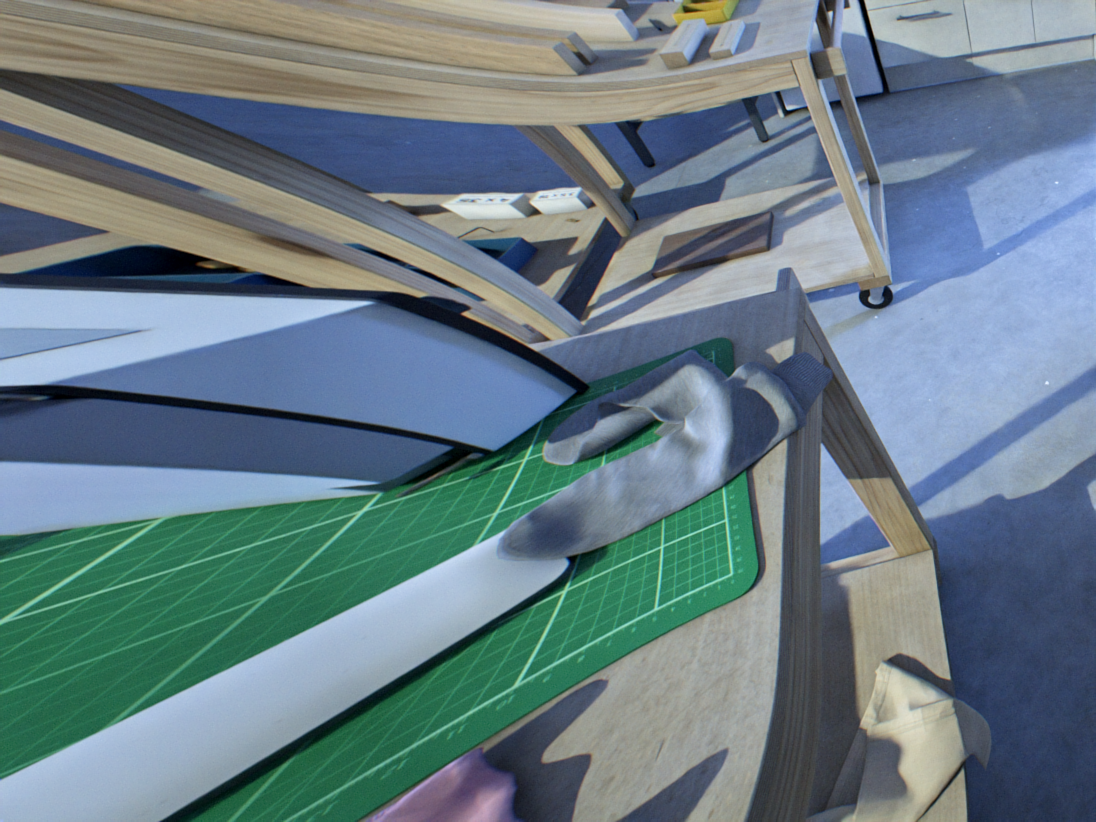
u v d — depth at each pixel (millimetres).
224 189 1232
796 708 389
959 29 2827
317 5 1128
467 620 415
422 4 1282
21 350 441
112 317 459
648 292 1664
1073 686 1058
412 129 2785
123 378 428
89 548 503
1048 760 973
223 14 1122
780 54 1222
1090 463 1395
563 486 485
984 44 2910
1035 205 2198
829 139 1381
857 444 821
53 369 430
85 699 441
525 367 516
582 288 1971
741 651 386
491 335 494
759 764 346
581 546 440
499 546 443
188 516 510
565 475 493
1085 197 2221
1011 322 1752
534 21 1298
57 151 1266
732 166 2534
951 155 2496
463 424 496
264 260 1355
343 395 461
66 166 1262
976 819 927
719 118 2913
